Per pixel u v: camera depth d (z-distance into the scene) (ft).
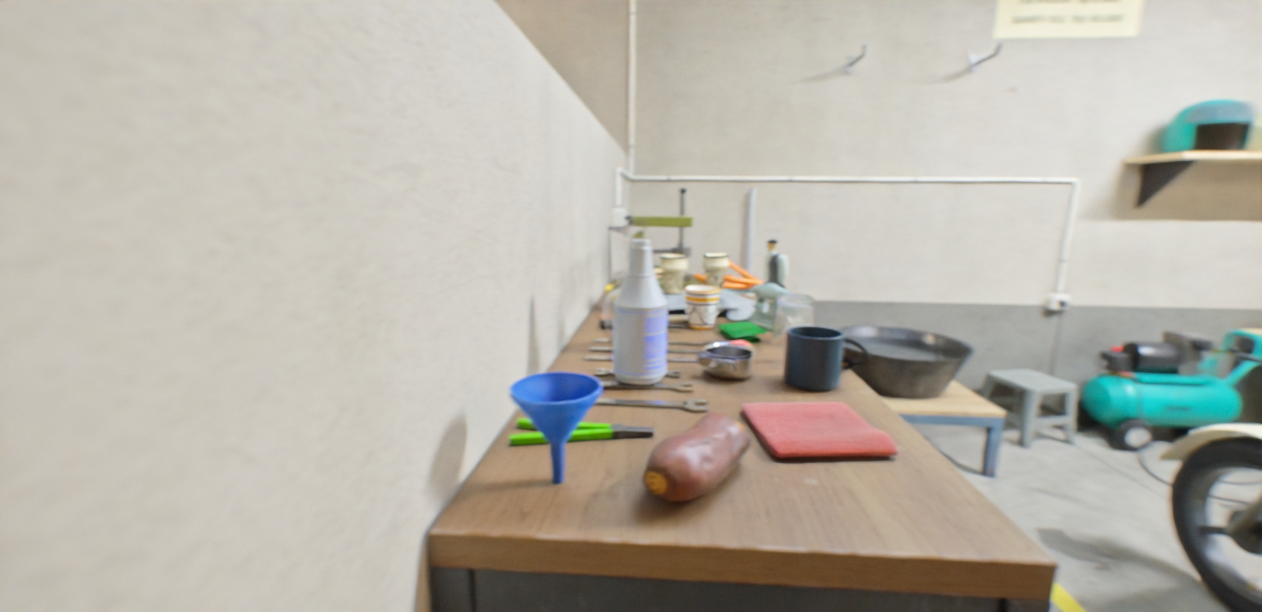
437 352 1.540
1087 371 8.693
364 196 1.156
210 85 0.764
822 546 1.408
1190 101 7.834
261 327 0.870
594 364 2.982
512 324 2.280
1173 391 7.642
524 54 2.379
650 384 2.611
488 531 1.460
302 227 0.962
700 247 8.737
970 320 8.664
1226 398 7.568
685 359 3.048
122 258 0.646
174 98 0.710
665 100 8.335
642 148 8.498
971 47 7.896
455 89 1.629
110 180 0.631
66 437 0.590
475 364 1.848
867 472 1.800
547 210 2.889
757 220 8.591
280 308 0.912
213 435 0.782
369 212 1.176
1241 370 7.582
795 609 1.449
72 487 0.597
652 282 2.555
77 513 0.602
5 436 0.535
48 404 0.572
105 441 0.631
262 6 0.858
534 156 2.590
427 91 1.443
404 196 1.330
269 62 0.875
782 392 2.562
